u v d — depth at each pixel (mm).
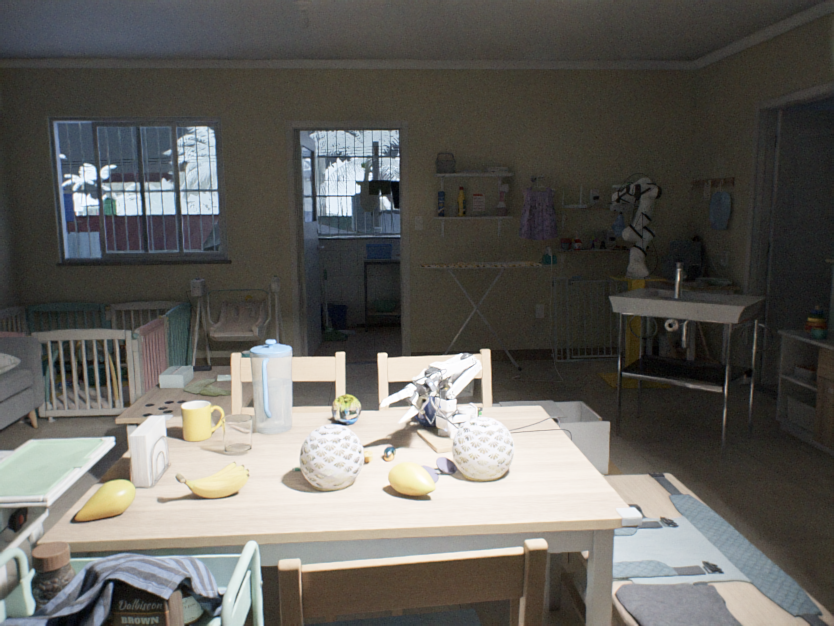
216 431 1959
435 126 5764
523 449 1786
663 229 6035
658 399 4837
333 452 1649
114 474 1647
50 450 1813
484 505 1453
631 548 1826
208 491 1488
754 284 5096
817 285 5088
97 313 5799
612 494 1501
